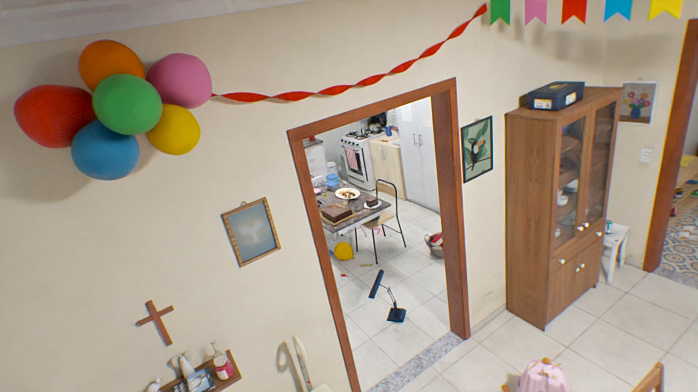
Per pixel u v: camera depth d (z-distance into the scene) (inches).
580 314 123.52
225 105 63.10
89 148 44.91
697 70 107.98
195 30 57.85
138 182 59.19
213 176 65.15
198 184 64.16
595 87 108.45
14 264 53.62
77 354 61.16
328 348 90.74
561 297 118.38
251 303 75.95
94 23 50.46
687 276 130.24
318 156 245.46
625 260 140.40
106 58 45.60
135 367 66.78
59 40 49.83
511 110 103.99
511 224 114.75
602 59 121.70
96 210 57.17
